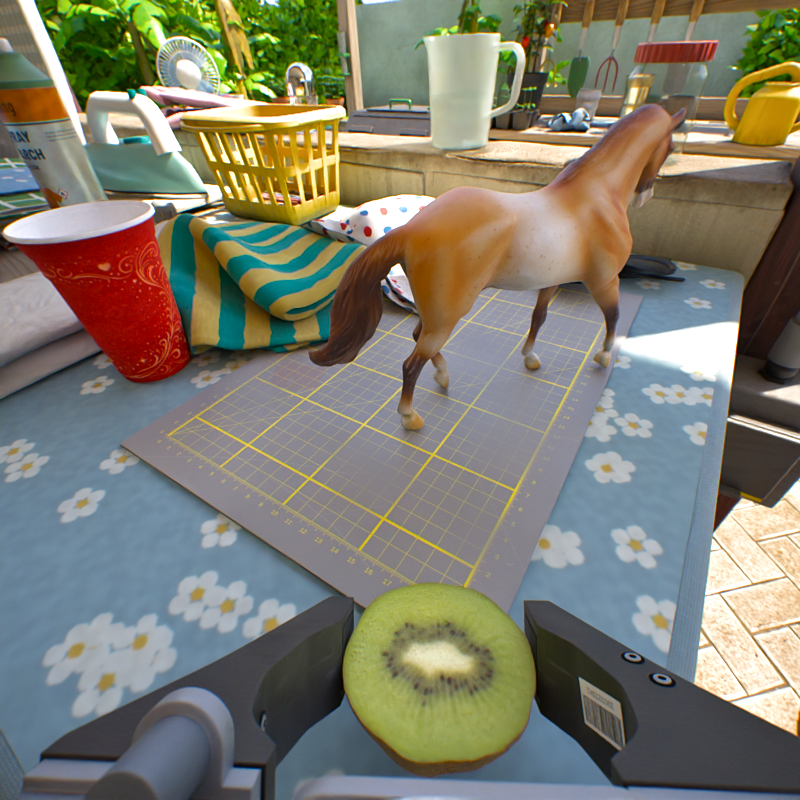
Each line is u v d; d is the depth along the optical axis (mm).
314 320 347
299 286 337
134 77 6371
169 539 204
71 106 867
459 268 189
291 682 110
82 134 897
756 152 1205
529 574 185
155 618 175
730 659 919
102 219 284
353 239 387
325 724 146
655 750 75
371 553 192
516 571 184
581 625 125
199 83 1930
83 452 251
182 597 182
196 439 253
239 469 233
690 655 161
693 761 72
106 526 211
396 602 145
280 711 105
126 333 272
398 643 133
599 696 102
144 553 198
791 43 4992
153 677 158
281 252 391
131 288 259
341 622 129
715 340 327
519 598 177
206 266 367
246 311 341
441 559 189
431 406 271
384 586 180
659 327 344
